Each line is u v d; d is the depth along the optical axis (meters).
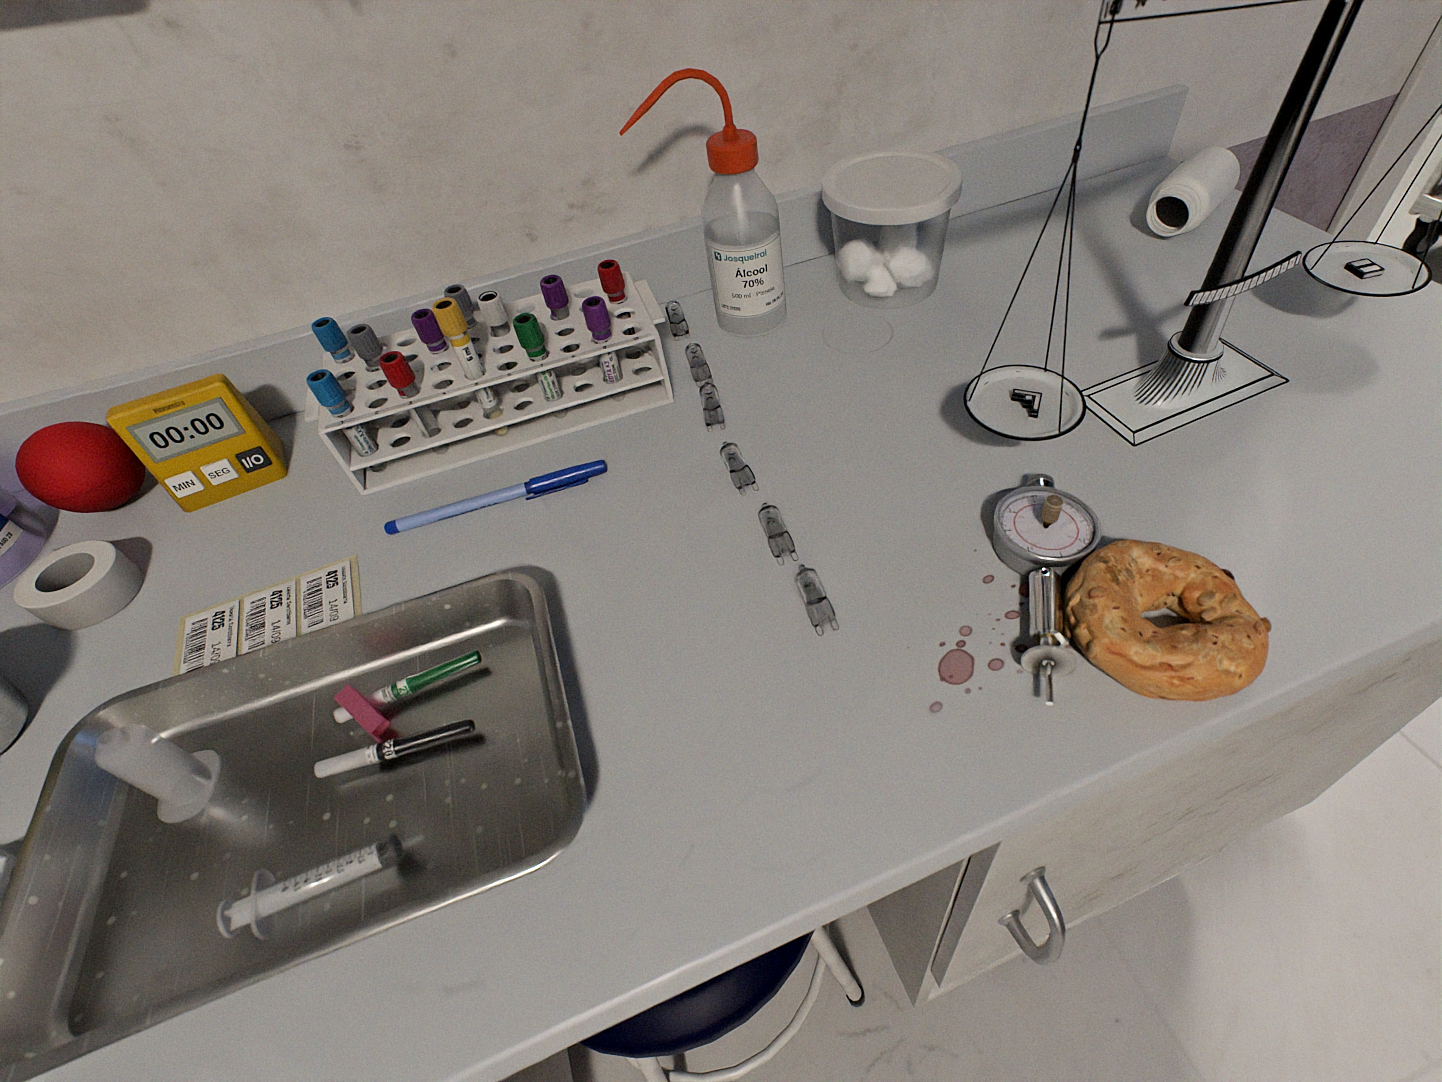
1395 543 0.409
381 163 0.504
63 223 0.467
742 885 0.324
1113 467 0.465
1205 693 0.344
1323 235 0.613
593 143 0.545
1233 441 0.471
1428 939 1.011
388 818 0.359
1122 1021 0.978
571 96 0.519
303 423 0.575
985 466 0.476
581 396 0.524
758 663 0.397
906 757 0.355
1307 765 0.659
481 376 0.493
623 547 0.460
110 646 0.447
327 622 0.441
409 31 0.463
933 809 0.338
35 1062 0.282
